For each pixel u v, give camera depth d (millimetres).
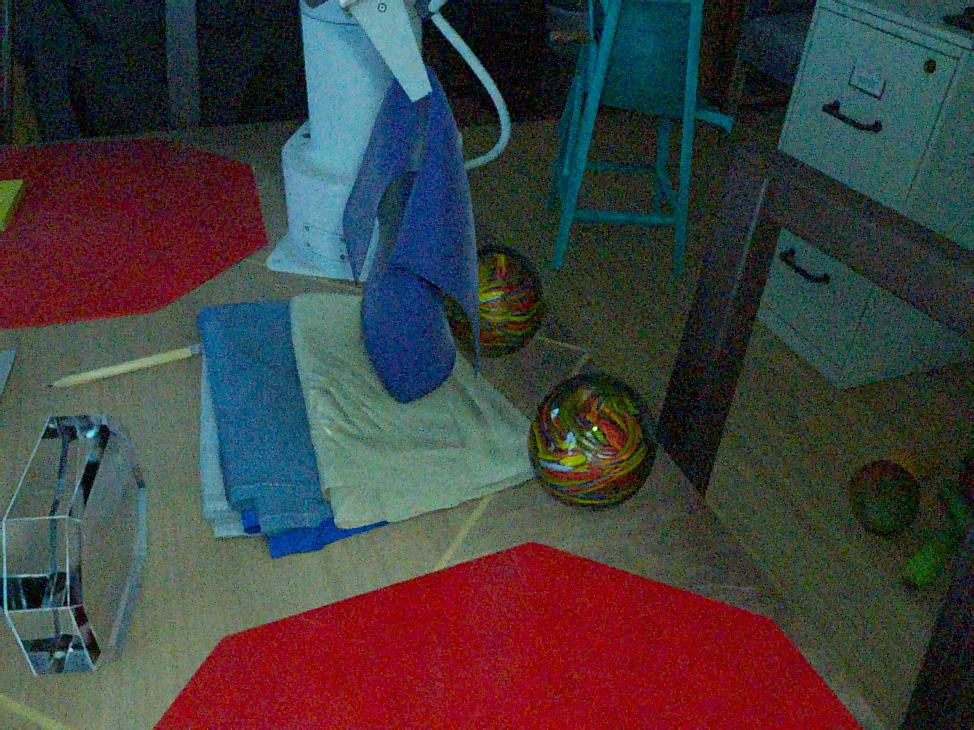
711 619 380
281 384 459
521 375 526
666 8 1799
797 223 445
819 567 1382
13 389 494
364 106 554
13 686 342
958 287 381
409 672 352
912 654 1253
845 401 1745
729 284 480
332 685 345
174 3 808
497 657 359
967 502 1461
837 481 1549
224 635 365
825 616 1302
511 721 336
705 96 3020
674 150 2819
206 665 350
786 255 1825
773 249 475
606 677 354
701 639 371
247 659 353
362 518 392
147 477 441
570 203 2043
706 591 395
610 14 1805
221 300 581
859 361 1735
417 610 377
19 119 1955
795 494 1517
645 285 2093
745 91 3131
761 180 452
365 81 544
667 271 2155
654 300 2038
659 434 546
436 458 434
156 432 469
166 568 393
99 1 1270
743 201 464
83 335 541
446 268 384
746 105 3216
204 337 484
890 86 1510
